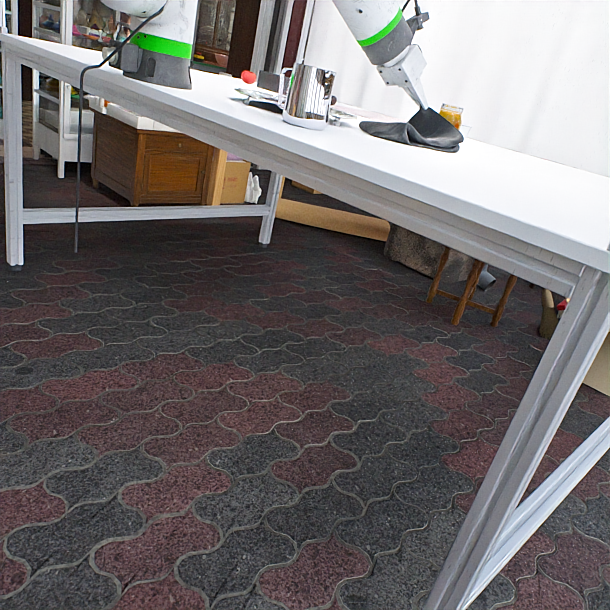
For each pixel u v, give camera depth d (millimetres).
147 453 1262
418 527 1234
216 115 960
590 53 1678
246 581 1011
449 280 2941
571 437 1746
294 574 1048
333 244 3150
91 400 1394
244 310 2077
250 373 1675
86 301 1867
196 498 1172
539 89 1802
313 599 1008
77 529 1034
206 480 1224
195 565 1019
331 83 980
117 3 972
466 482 1419
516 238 616
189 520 1112
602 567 1249
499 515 700
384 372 1874
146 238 2562
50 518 1043
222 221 3082
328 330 2078
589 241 577
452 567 768
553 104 1766
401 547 1172
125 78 1157
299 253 2863
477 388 1911
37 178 3059
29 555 964
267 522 1153
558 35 1734
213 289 2192
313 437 1452
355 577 1075
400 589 1070
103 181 3002
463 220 668
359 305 2379
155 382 1525
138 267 2231
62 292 1890
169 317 1898
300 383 1690
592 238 599
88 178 3292
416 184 696
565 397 616
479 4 1889
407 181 704
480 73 1923
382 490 1321
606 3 1625
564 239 578
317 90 978
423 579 1104
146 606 926
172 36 1138
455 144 1190
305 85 973
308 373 1752
